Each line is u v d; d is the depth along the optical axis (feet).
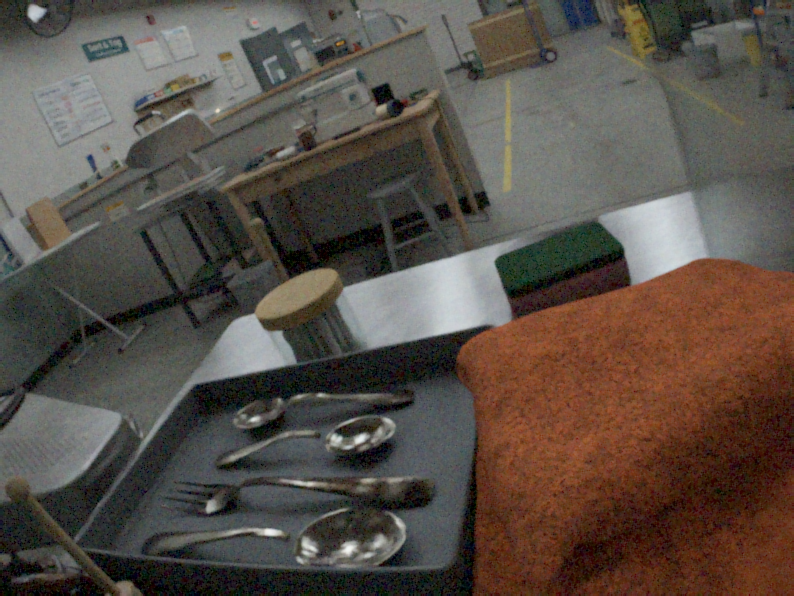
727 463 0.531
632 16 18.170
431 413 1.061
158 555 0.979
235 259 11.291
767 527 0.496
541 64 25.593
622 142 11.136
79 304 12.365
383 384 1.217
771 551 0.471
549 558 0.492
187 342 10.973
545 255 1.255
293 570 0.730
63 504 1.274
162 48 21.346
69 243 11.073
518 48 26.678
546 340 0.736
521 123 16.001
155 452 1.235
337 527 0.859
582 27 33.894
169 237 12.707
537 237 1.577
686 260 1.163
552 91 18.673
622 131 11.790
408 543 0.802
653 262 1.214
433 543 0.784
